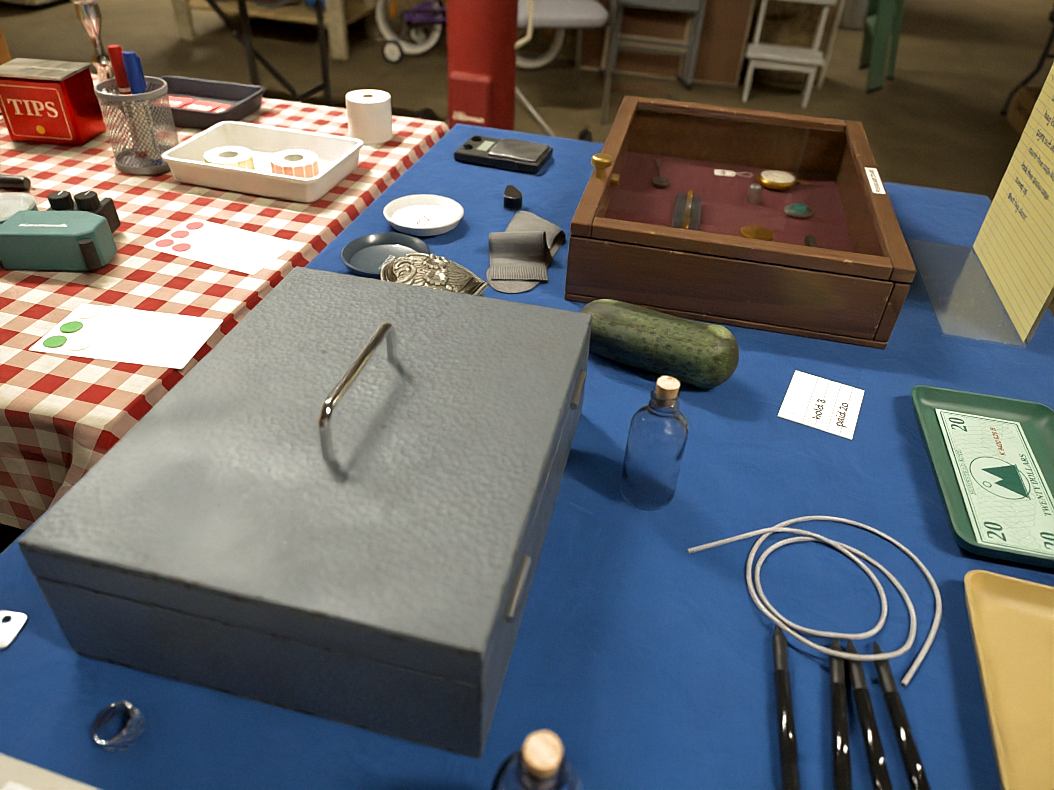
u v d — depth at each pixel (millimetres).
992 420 643
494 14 2195
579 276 756
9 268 769
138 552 379
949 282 844
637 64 4094
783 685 433
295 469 430
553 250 856
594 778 396
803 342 734
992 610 489
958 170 3221
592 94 3829
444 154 1077
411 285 597
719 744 414
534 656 451
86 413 604
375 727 406
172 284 765
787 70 3722
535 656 451
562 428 506
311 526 397
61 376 640
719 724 423
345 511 406
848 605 491
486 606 363
